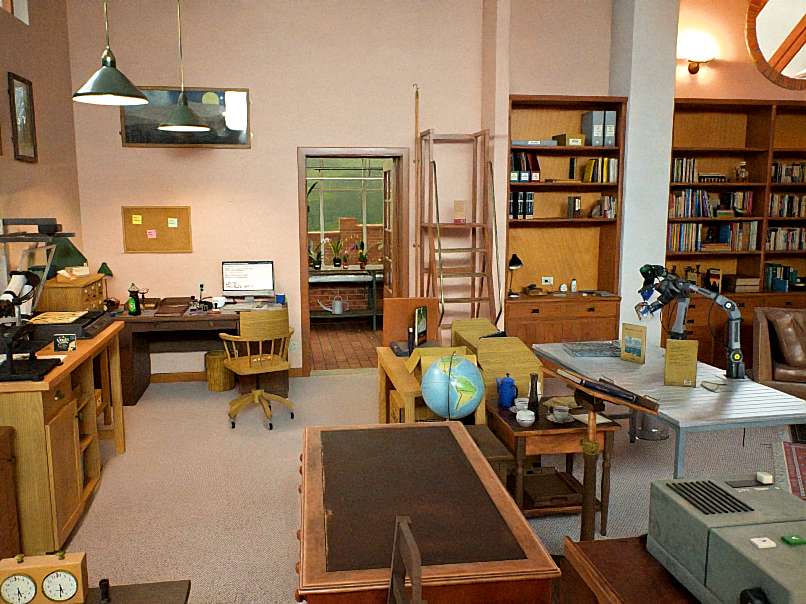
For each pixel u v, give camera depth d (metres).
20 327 3.297
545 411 3.768
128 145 6.289
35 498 3.313
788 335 5.632
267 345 6.015
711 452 4.838
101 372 5.364
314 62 6.461
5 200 4.616
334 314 9.255
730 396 3.540
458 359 3.336
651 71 6.515
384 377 4.794
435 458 2.656
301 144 6.551
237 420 5.544
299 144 6.549
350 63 6.513
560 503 3.644
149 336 6.530
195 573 3.302
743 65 7.126
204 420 5.546
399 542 1.735
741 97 7.175
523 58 6.761
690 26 6.977
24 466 3.283
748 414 3.250
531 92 6.823
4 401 3.225
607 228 6.963
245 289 6.465
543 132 6.893
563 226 7.069
